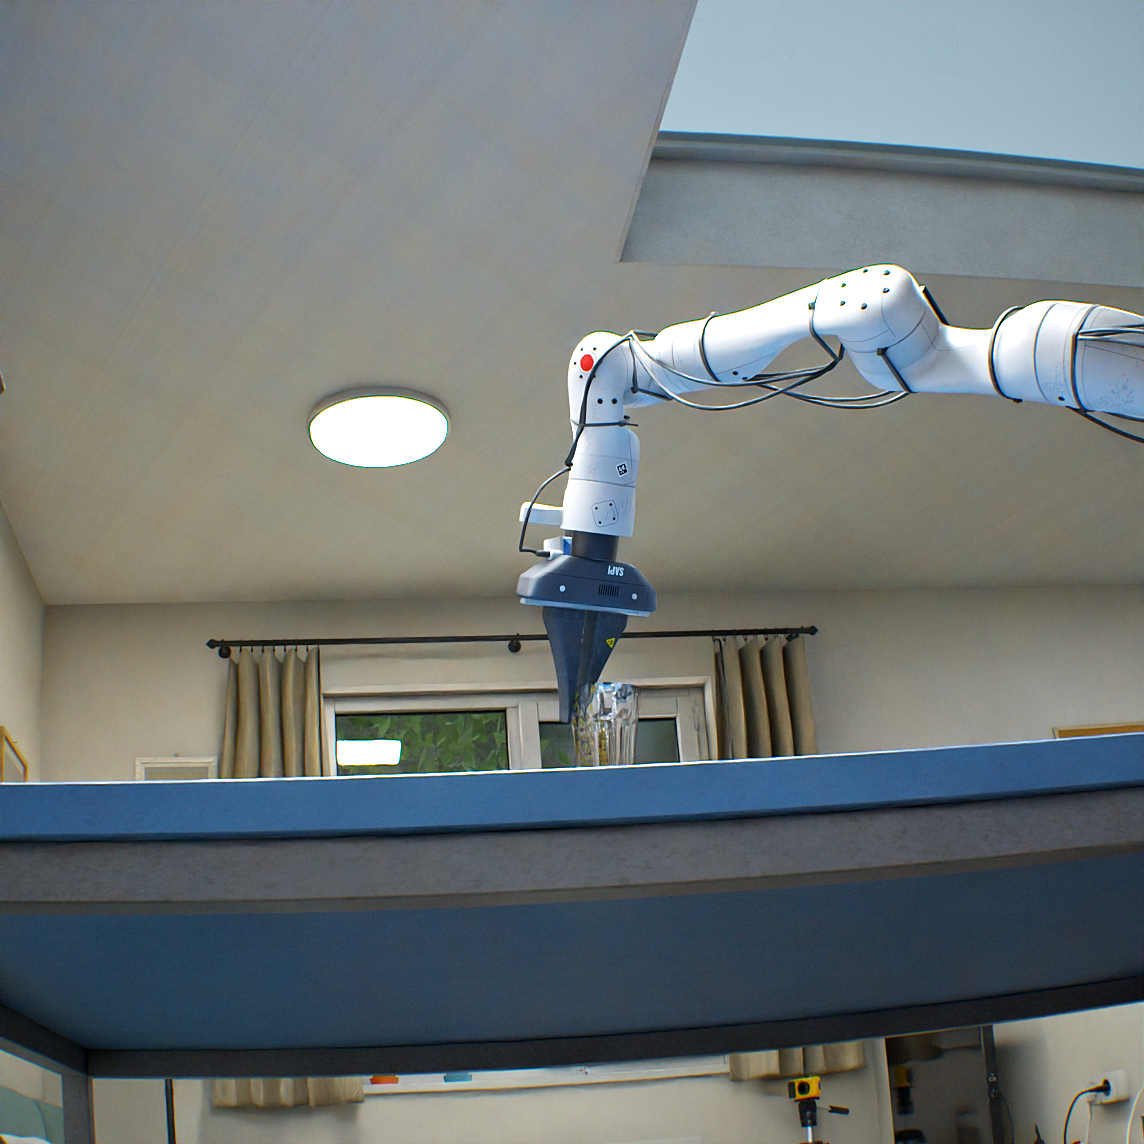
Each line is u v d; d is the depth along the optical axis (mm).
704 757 5391
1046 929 1549
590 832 916
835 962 1590
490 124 3045
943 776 942
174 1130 4349
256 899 879
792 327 1493
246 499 4529
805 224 3667
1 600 4381
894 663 5495
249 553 4886
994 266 3709
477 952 1329
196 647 5159
